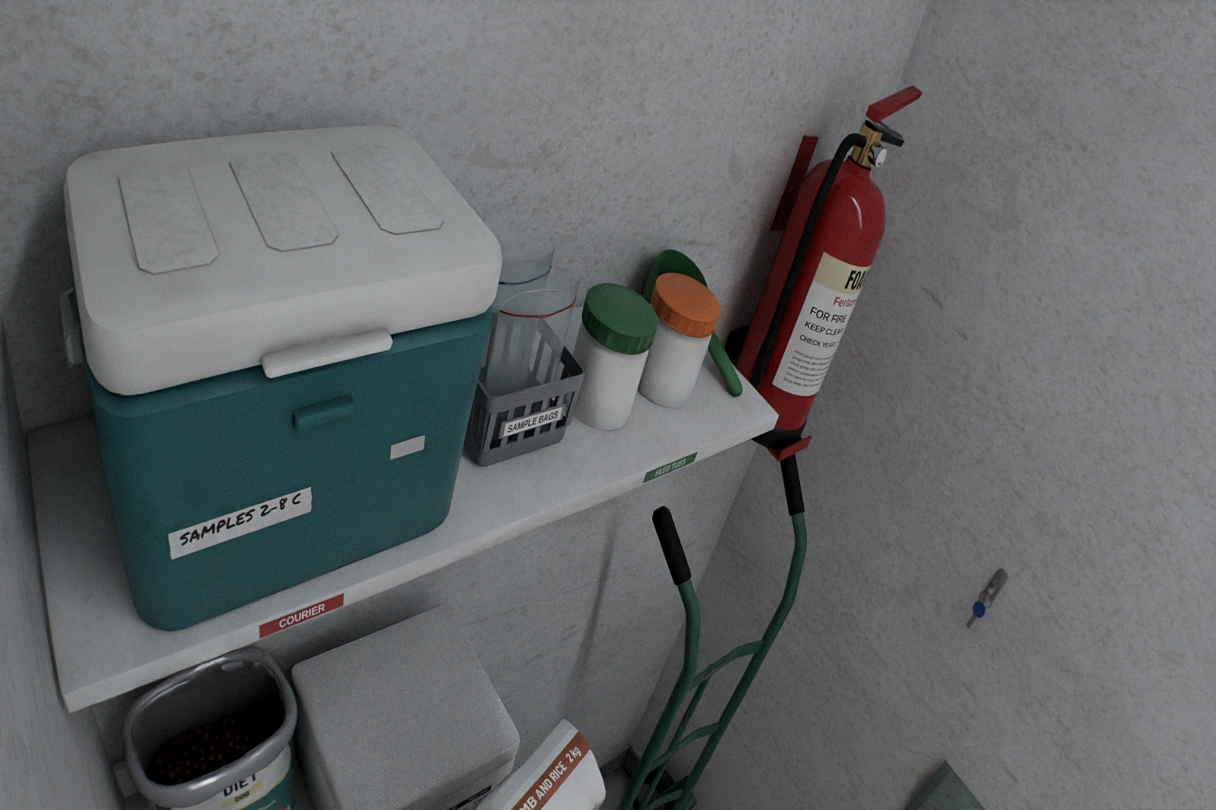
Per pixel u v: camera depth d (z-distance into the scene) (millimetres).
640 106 866
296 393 457
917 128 1217
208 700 832
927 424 1297
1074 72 999
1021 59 1058
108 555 503
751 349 1205
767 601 1654
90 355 359
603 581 1455
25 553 415
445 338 528
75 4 420
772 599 1642
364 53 606
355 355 460
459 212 552
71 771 399
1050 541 1149
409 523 611
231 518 470
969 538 1264
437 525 641
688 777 1794
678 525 1552
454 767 878
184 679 784
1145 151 941
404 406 534
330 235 472
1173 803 1020
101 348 352
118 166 446
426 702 924
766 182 1121
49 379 538
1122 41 935
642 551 1501
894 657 1420
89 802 453
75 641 448
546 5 706
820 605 1543
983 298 1180
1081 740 1141
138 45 469
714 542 1736
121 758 807
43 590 484
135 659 461
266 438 458
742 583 1703
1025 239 1108
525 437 739
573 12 731
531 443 749
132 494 407
